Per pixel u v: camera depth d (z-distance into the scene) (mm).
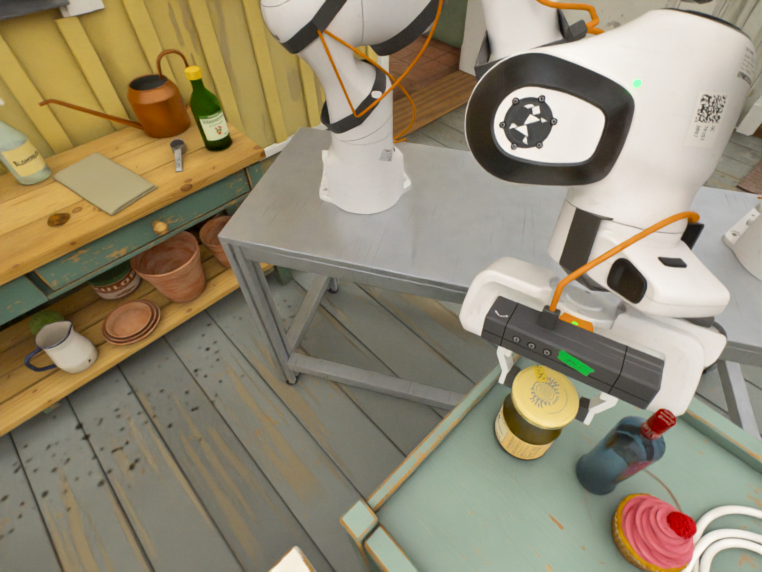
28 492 1043
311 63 614
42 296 909
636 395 288
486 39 391
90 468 1079
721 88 254
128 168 1032
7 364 1125
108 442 1121
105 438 1128
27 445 1117
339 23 563
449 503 430
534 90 274
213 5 1162
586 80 268
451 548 405
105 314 1229
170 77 1170
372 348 1304
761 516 417
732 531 407
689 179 279
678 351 325
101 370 1120
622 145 278
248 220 798
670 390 336
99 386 1224
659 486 440
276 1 538
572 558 400
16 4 905
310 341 1321
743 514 423
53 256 866
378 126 696
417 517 422
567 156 281
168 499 1033
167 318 1220
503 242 759
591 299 367
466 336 1332
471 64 2453
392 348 1304
